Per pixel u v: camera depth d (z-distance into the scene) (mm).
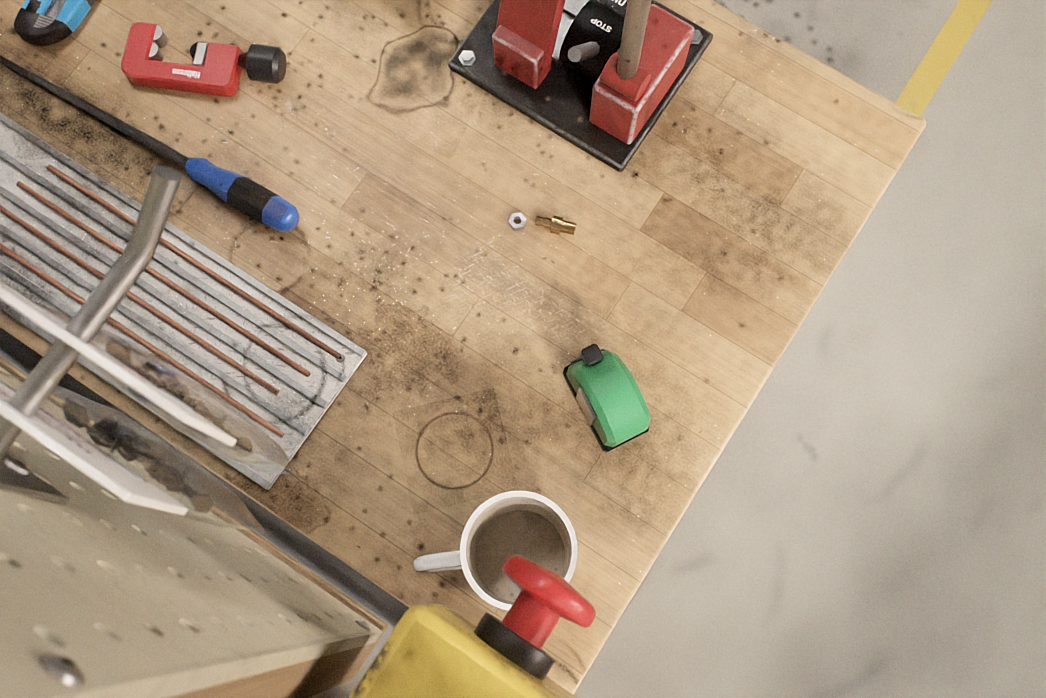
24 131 896
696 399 846
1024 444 1738
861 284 1806
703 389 848
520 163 897
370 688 351
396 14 932
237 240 882
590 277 872
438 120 908
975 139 1869
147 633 225
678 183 892
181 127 907
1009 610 1674
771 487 1723
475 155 900
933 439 1741
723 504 1717
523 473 833
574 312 865
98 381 854
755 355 855
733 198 888
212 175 871
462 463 835
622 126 861
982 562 1692
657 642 1665
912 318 1791
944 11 1931
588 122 893
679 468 833
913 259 1816
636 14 719
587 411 796
